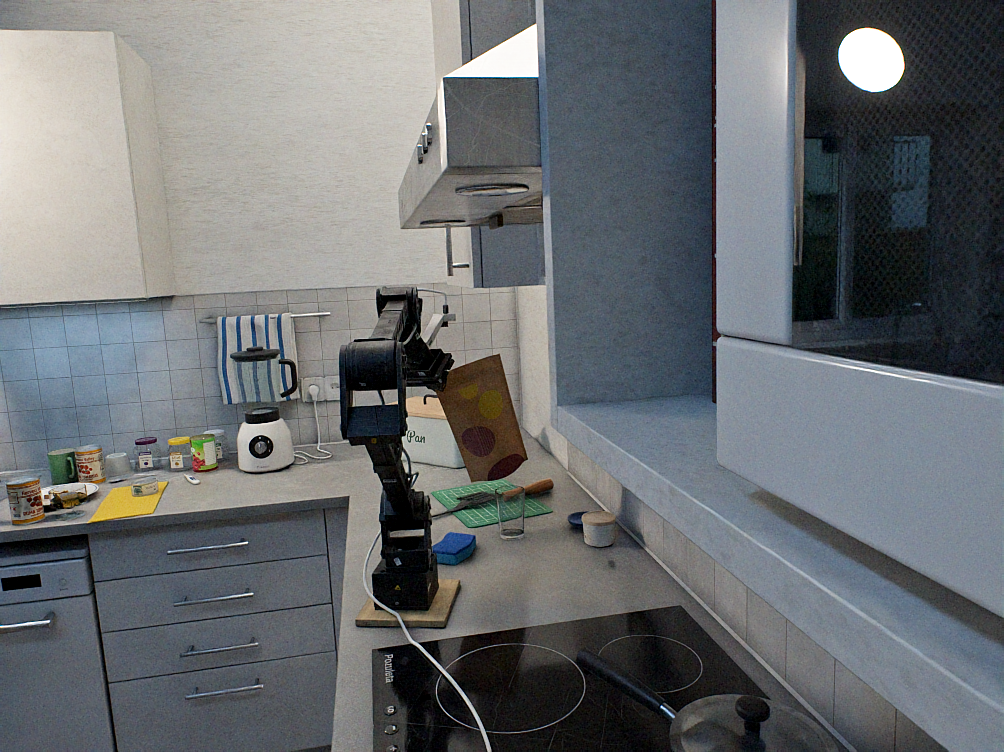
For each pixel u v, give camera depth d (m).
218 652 1.899
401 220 0.963
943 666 0.149
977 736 0.140
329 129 2.319
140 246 1.965
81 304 2.241
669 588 1.253
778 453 0.211
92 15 2.144
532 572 1.345
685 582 1.253
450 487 1.897
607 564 1.365
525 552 1.441
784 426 0.207
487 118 0.431
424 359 1.387
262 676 1.931
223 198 2.285
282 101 2.280
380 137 2.353
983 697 0.138
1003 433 0.135
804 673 0.909
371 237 2.391
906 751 0.736
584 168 0.428
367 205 2.375
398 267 2.422
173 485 2.037
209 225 2.288
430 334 1.423
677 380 0.459
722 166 0.232
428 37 2.339
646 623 1.124
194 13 2.196
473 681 0.988
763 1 0.202
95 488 1.978
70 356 2.255
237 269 2.323
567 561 1.388
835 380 0.183
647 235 0.442
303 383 2.398
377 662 1.048
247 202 2.301
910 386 0.157
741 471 0.234
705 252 0.451
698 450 0.326
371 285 2.405
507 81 0.430
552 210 0.428
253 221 2.312
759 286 0.215
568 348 0.442
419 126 2.372
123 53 1.936
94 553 1.803
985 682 0.143
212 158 2.263
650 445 0.338
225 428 2.378
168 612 1.859
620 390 0.452
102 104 1.889
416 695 0.962
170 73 2.206
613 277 0.441
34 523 1.762
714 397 0.429
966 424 0.143
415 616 1.168
